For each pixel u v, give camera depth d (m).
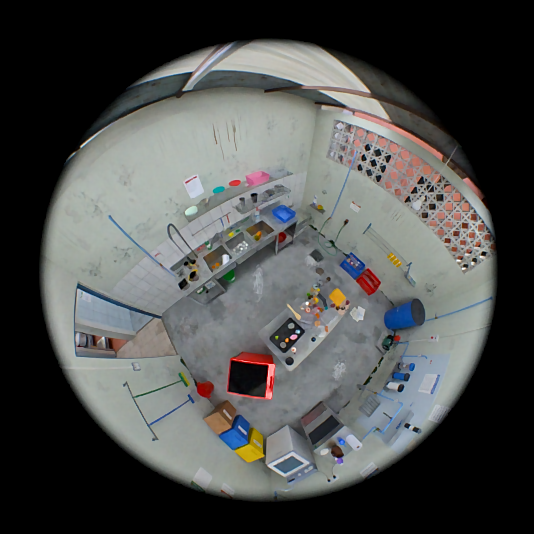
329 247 3.273
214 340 2.339
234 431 1.128
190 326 2.447
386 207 1.649
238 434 1.103
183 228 1.712
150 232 1.351
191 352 2.196
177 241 1.780
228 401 1.755
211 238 2.231
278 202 2.723
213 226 2.099
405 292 2.058
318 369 2.051
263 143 1.474
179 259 2.035
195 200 1.548
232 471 0.537
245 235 2.494
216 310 2.622
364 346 2.165
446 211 0.769
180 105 0.535
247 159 1.561
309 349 1.581
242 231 2.469
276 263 3.110
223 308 2.644
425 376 0.742
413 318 1.541
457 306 0.836
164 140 0.734
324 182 2.388
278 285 2.864
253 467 0.745
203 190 1.519
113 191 0.680
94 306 1.368
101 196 0.595
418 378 0.830
